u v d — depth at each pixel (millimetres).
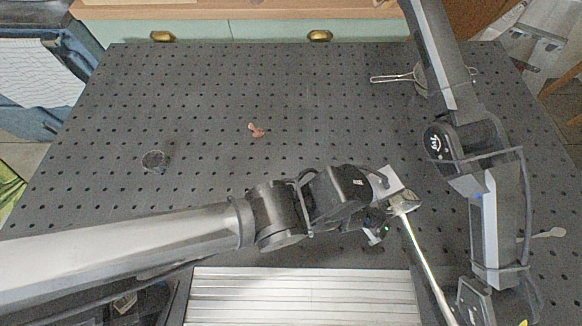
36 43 879
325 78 860
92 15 928
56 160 718
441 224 609
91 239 189
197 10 902
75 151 732
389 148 717
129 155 722
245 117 783
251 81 860
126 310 376
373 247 586
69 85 1062
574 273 553
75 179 688
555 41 993
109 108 811
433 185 659
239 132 755
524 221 609
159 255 204
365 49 929
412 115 774
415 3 352
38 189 675
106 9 909
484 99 800
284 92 832
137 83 864
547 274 553
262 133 742
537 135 729
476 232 346
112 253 190
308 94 825
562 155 696
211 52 937
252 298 510
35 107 1300
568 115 1750
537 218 613
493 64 876
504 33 1081
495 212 317
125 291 227
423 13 347
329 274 523
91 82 870
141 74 886
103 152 729
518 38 1061
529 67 1103
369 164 693
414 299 500
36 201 658
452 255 574
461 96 335
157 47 957
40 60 937
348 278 525
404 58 901
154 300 448
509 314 353
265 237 258
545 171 673
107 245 192
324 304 497
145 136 754
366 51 924
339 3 902
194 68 896
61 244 180
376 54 915
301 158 717
